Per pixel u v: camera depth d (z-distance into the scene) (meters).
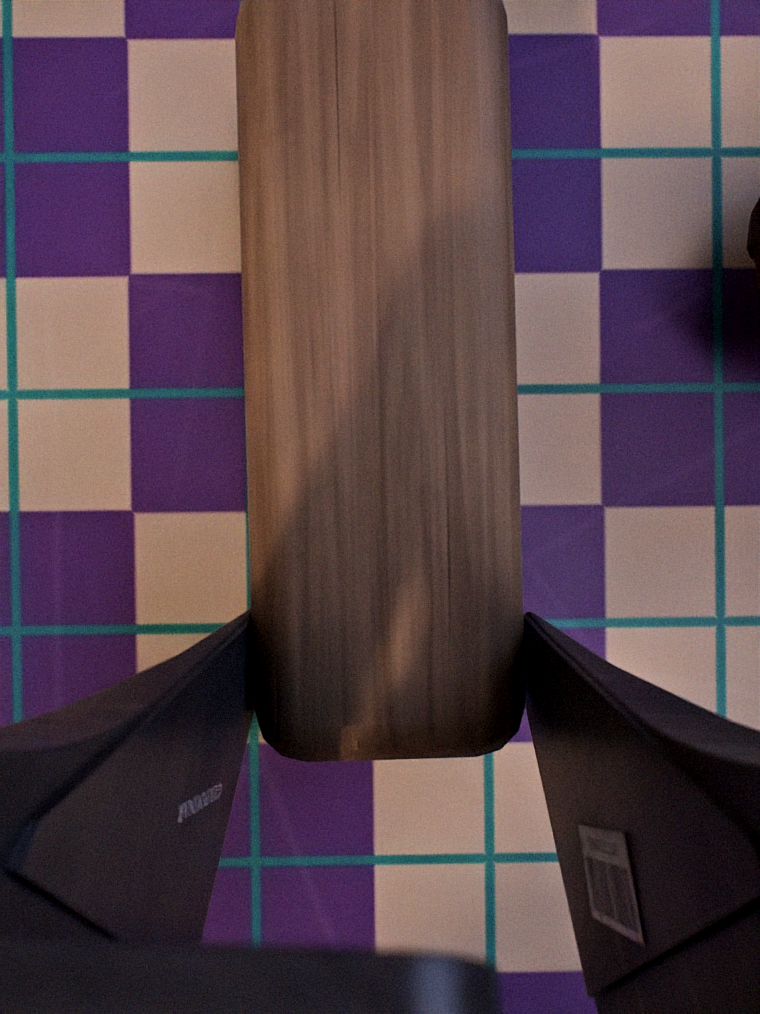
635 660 0.179
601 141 0.178
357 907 0.178
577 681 0.105
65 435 0.177
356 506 0.128
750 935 0.060
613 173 0.178
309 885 0.178
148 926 0.088
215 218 0.177
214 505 0.177
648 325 0.178
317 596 0.128
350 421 0.128
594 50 0.177
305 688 0.128
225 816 0.123
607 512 0.178
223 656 0.117
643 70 0.178
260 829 0.178
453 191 0.128
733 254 0.178
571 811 0.111
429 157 0.127
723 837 0.062
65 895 0.065
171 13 0.176
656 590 0.179
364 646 0.128
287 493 0.128
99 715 0.083
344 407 0.128
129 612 0.177
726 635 0.179
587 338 0.178
